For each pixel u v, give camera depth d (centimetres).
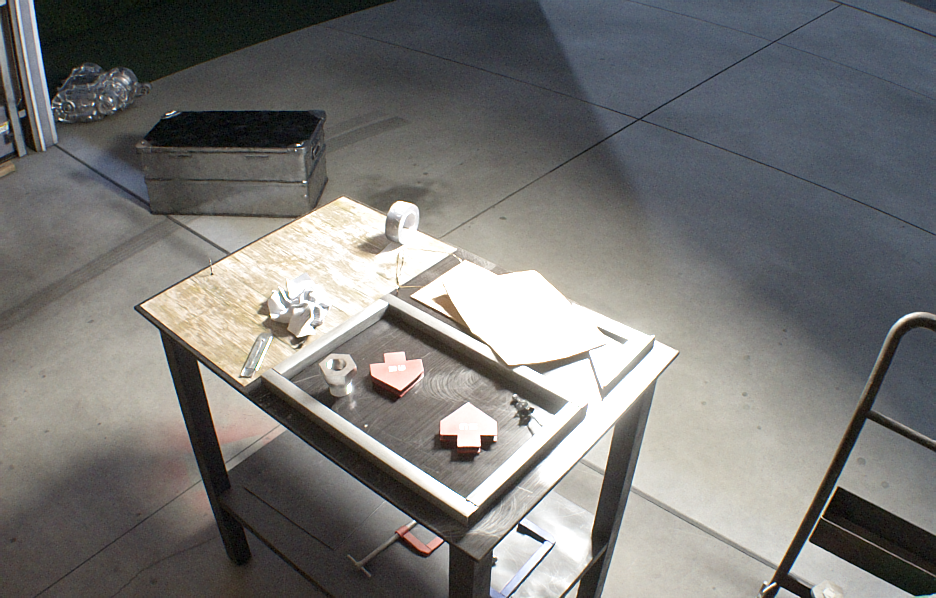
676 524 217.1
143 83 451.6
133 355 271.0
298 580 200.1
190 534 210.1
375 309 149.5
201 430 171.8
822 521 132.8
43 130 407.4
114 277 309.7
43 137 409.3
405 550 174.5
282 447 198.8
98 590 191.5
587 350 143.2
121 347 274.3
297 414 130.3
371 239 173.7
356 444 122.4
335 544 174.8
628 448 158.3
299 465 193.7
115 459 230.8
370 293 157.7
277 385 132.1
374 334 147.6
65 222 345.6
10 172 389.9
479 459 123.3
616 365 139.9
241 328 148.0
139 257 321.8
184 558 203.2
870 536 136.9
